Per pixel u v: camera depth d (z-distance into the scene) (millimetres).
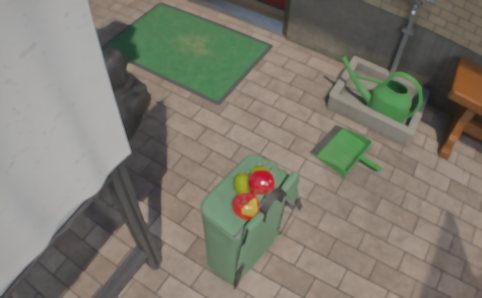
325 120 2043
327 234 1662
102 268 1539
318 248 1623
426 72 2015
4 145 594
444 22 1757
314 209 1733
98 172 854
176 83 2172
